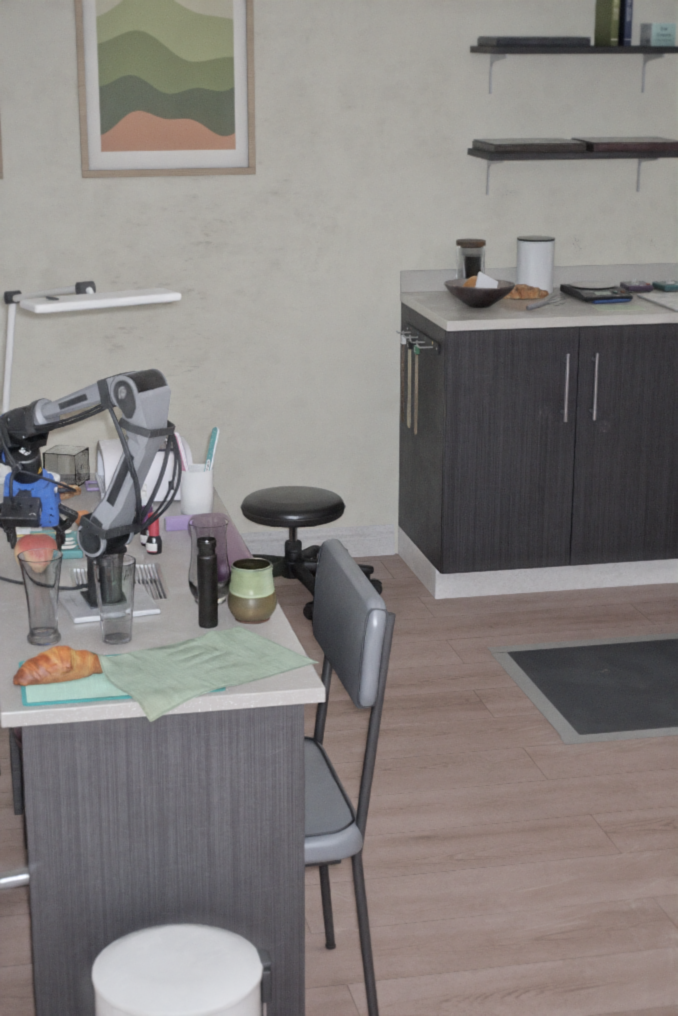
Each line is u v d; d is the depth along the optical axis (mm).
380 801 4022
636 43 5574
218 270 5491
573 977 3287
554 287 5725
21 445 3058
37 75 5213
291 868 2777
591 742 4350
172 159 5356
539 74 5535
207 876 2749
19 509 3049
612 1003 3200
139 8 5212
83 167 5294
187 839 2724
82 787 2662
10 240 5330
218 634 2891
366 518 5827
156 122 5315
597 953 3371
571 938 3426
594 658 4917
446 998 3215
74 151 5297
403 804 4007
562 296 5545
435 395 5281
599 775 4162
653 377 5294
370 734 2845
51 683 2685
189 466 3633
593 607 5347
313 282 5566
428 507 5440
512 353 5177
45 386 5476
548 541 5372
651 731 4414
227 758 2700
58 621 2971
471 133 5541
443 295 5560
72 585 3160
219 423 5629
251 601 2935
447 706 4577
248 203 5452
